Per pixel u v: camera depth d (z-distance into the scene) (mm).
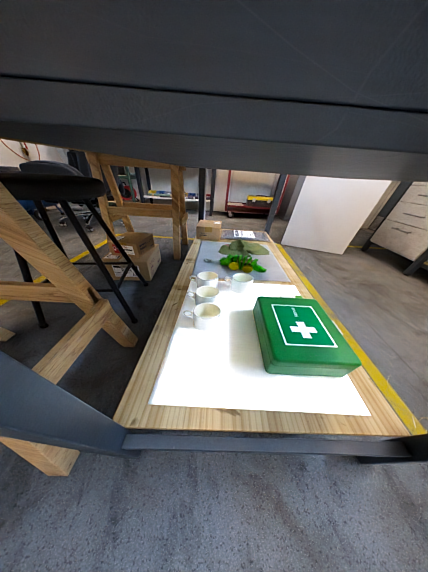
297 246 1879
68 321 806
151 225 2237
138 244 1030
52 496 383
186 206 3292
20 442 305
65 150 2743
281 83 55
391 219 1590
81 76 54
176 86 56
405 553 351
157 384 409
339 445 348
